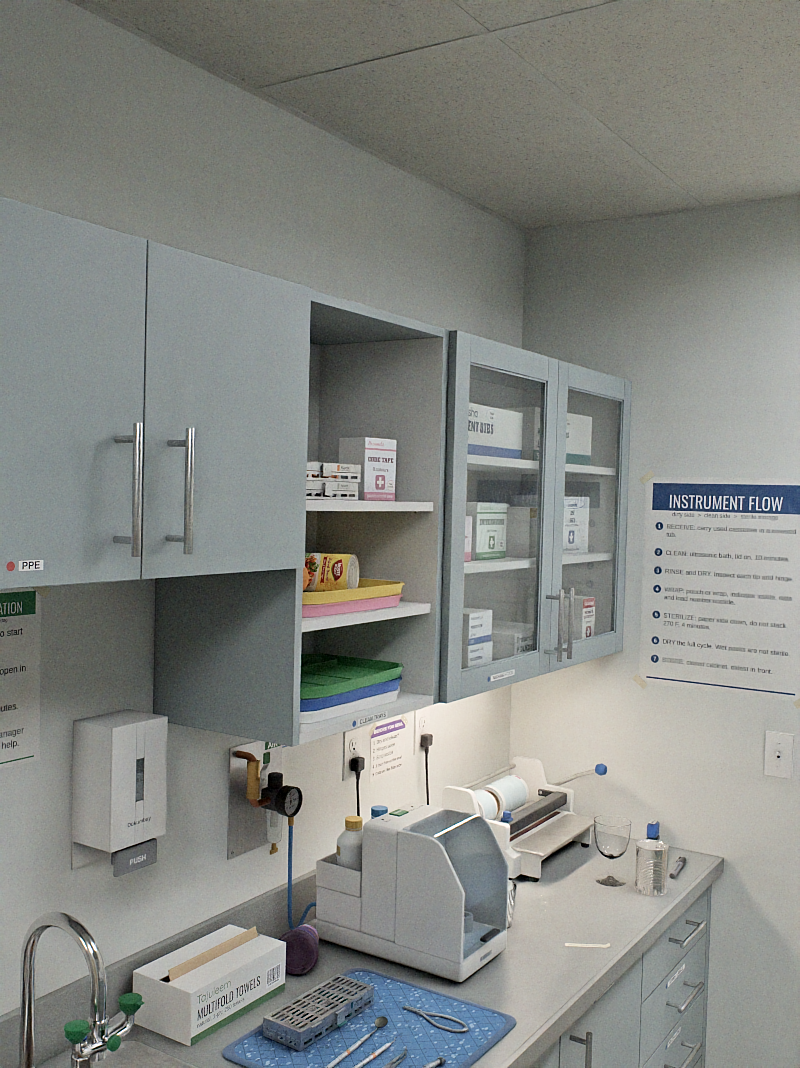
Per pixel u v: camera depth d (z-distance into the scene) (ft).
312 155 7.194
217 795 6.654
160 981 5.830
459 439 6.820
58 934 5.642
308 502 5.678
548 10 5.426
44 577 4.123
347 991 6.130
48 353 4.095
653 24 5.559
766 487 8.764
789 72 6.127
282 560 5.352
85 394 4.255
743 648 8.884
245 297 5.036
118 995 5.937
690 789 9.152
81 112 5.547
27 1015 4.981
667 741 9.257
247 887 6.935
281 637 5.612
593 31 5.662
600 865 8.717
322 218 7.316
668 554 9.224
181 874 6.411
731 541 8.926
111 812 5.490
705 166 7.880
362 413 7.069
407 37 5.798
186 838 6.434
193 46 5.988
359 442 6.570
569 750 9.765
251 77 6.416
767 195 8.575
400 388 6.902
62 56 5.431
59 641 5.568
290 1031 5.694
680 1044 8.483
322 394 7.249
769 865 8.798
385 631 6.994
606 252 9.497
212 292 4.846
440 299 8.689
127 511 4.468
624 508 9.340
